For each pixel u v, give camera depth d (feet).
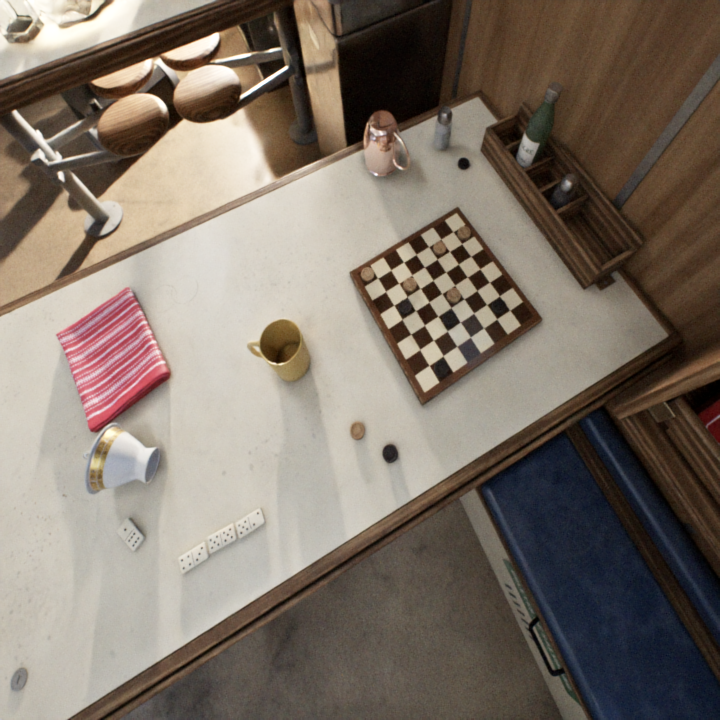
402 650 3.692
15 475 2.034
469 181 2.658
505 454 1.958
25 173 6.413
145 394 2.150
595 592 2.546
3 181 6.366
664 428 1.809
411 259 2.378
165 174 6.251
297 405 2.106
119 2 3.730
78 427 2.118
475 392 2.087
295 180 2.743
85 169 6.382
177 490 1.965
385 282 2.324
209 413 2.113
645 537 2.799
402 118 3.596
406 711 3.517
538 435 1.992
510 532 2.711
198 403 2.138
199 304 2.383
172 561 1.842
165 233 2.613
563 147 2.404
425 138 2.836
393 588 3.891
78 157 4.818
